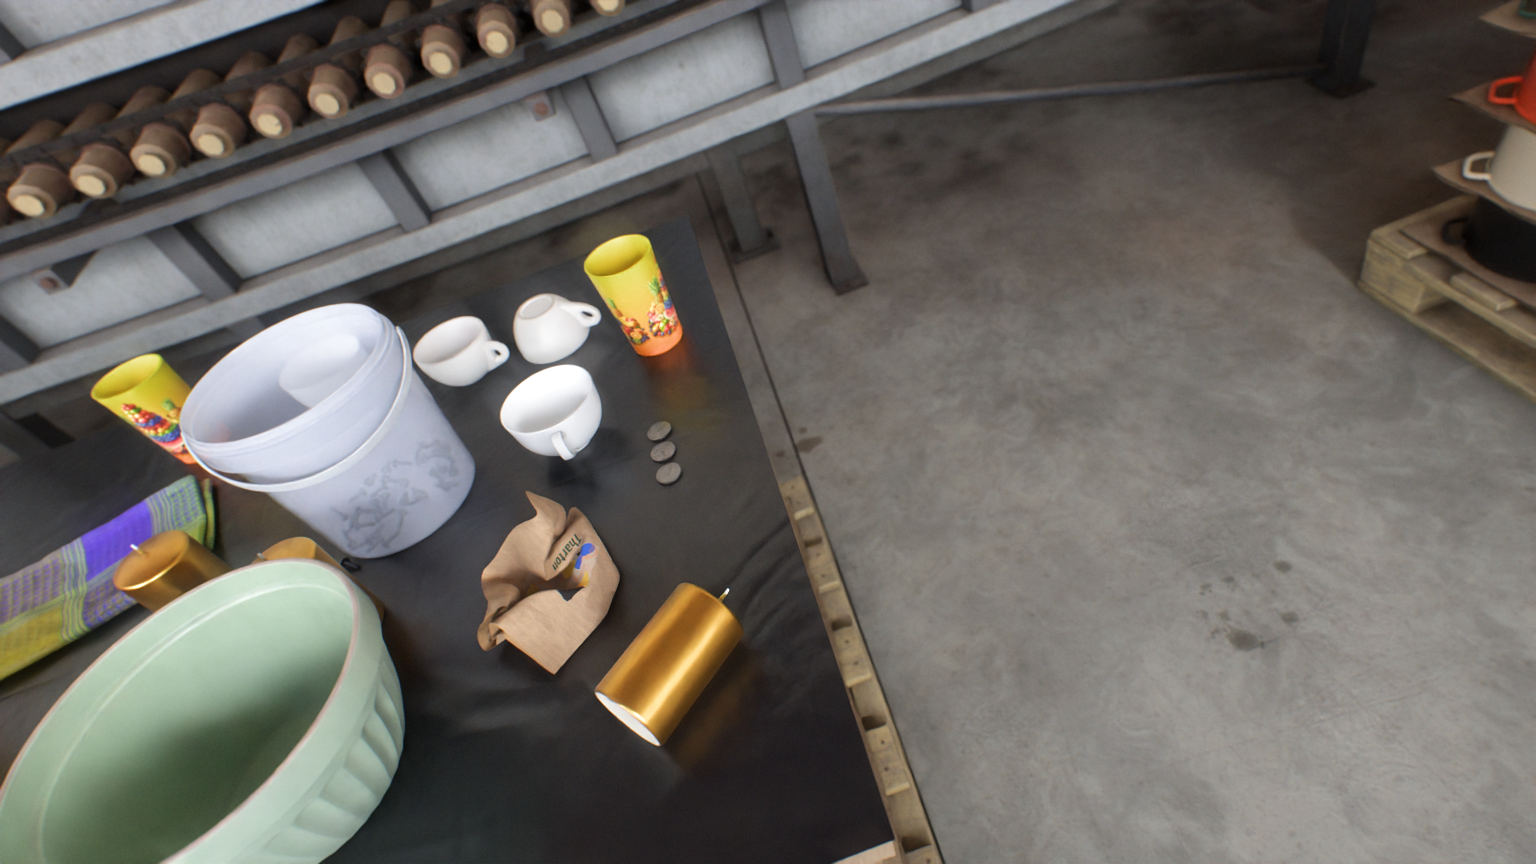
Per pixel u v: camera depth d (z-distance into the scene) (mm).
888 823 590
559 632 761
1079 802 1289
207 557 867
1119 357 1879
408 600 865
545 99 1572
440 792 704
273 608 748
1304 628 1377
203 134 1458
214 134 1465
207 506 1057
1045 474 1715
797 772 631
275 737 775
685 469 885
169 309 2027
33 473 1237
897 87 2362
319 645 768
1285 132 2262
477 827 674
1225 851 1203
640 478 894
